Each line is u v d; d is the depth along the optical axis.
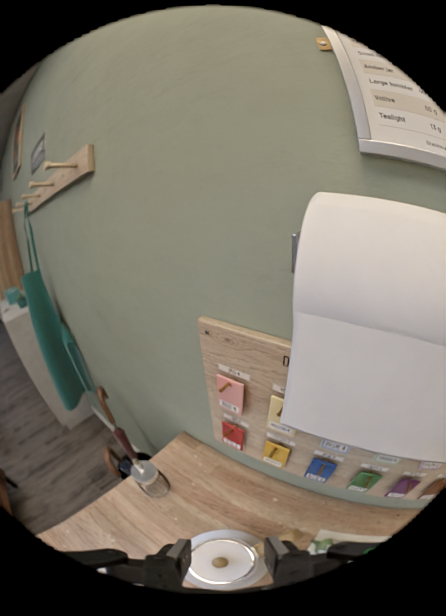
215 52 0.184
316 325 0.125
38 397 1.840
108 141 0.373
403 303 0.089
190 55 0.202
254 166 0.245
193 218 0.329
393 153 0.135
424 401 0.091
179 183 0.318
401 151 0.129
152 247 0.407
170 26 0.174
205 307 0.384
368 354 0.110
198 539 0.231
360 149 0.154
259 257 0.292
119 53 0.251
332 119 0.167
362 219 0.104
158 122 0.290
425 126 0.099
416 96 0.083
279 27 0.118
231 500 0.432
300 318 0.130
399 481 0.233
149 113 0.291
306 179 0.217
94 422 1.648
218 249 0.325
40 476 1.037
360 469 0.286
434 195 0.135
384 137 0.137
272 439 0.392
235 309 0.348
